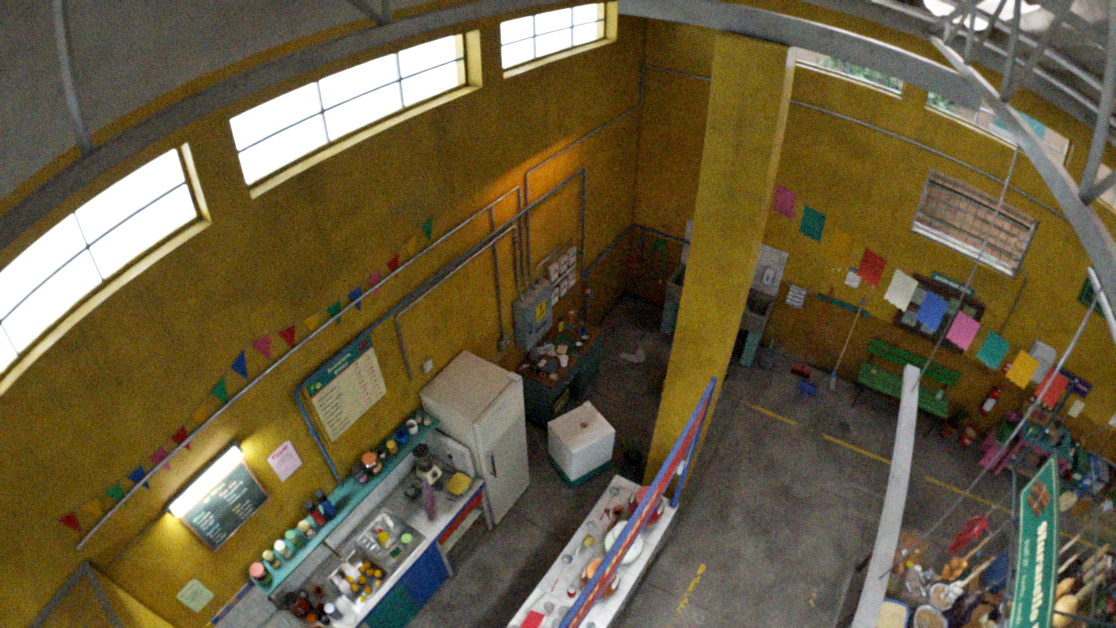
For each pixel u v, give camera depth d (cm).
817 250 561.5
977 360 494.3
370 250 318.9
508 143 401.1
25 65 96.4
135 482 207.4
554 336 584.6
